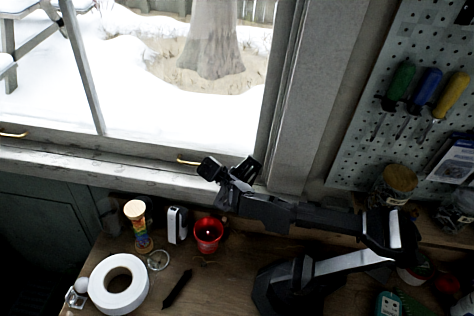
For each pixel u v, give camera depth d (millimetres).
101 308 808
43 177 1008
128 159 945
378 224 604
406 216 789
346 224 613
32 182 1067
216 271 946
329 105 672
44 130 930
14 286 1567
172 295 866
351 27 554
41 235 1327
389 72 598
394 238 585
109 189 1032
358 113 672
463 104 647
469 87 596
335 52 590
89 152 953
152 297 877
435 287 958
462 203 708
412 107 615
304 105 681
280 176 847
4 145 949
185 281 901
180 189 898
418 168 756
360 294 926
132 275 863
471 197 718
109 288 885
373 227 600
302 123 715
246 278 937
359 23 547
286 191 886
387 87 621
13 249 1488
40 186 1078
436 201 827
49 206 1151
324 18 550
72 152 948
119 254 904
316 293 910
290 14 606
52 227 1262
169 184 891
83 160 928
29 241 1386
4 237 1408
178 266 948
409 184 701
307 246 1029
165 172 919
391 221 614
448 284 909
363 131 703
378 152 739
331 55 595
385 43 562
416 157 733
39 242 1378
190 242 1008
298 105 683
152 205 965
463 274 995
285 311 842
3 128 946
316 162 820
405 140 704
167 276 923
